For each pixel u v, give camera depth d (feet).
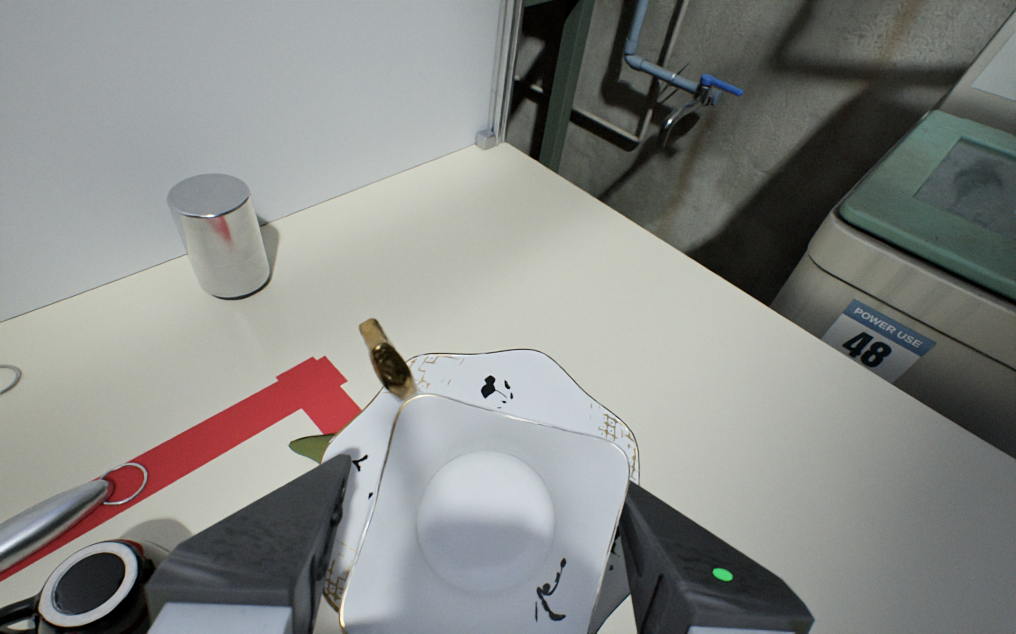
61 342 1.443
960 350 1.635
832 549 1.304
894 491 1.434
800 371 1.684
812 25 2.995
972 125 2.181
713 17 3.303
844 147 3.166
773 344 1.750
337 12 1.600
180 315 1.549
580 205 2.147
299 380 1.448
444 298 1.717
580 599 0.501
